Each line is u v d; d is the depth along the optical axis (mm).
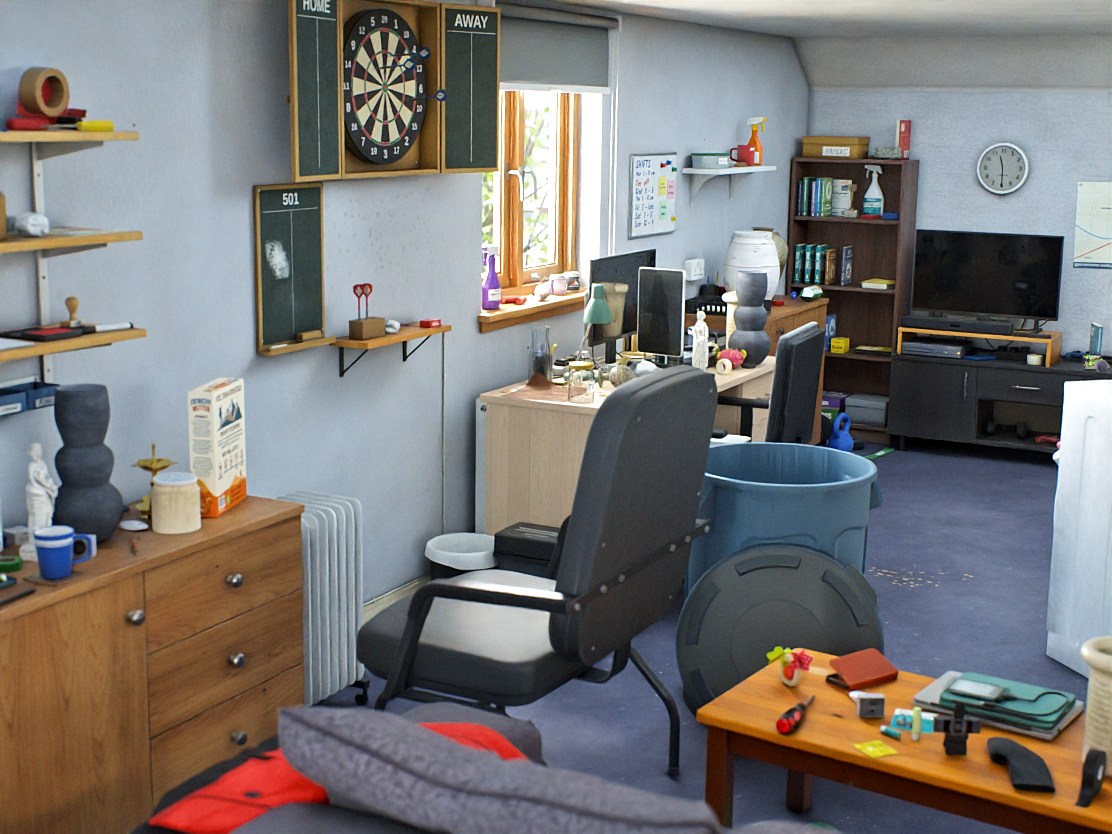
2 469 3427
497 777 2118
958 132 7671
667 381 3362
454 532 5223
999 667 4695
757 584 4054
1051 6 5297
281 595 3746
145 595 3314
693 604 4079
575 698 4399
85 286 3593
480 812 2058
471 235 5121
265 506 3752
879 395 8035
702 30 6667
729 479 4095
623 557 3379
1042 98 7455
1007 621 5125
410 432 4911
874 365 8053
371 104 4451
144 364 3796
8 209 3366
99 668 3211
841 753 3117
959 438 7507
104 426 3372
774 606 4041
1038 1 5078
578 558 3247
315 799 2333
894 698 3397
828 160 7745
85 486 3367
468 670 3420
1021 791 2937
